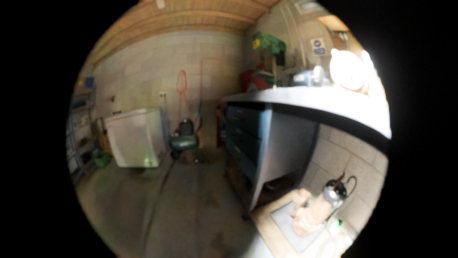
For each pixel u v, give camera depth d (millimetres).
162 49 1026
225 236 486
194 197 831
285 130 457
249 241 437
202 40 1182
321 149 549
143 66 1024
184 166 1299
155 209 595
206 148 1877
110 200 386
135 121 870
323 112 158
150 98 1302
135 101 1205
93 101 611
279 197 680
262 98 342
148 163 1087
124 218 334
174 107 1503
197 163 1395
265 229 421
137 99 1210
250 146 540
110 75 705
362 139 60
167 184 933
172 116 1544
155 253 205
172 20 634
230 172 1006
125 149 906
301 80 390
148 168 1128
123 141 866
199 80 1473
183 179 1054
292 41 518
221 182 1062
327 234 181
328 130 479
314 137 568
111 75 722
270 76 714
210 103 1668
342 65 90
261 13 599
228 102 870
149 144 1022
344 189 185
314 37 286
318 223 233
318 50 333
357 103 54
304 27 293
